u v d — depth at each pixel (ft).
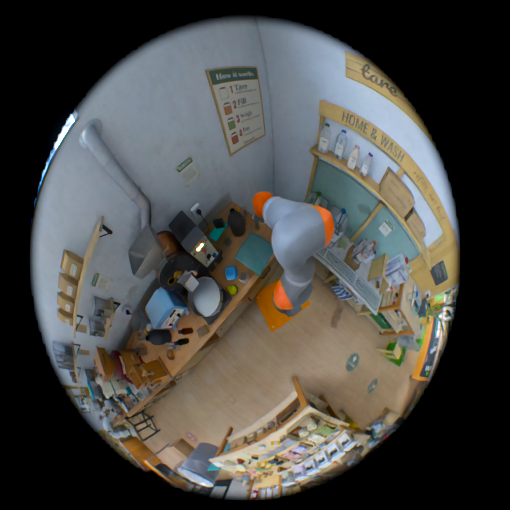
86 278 1.207
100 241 1.390
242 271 3.238
